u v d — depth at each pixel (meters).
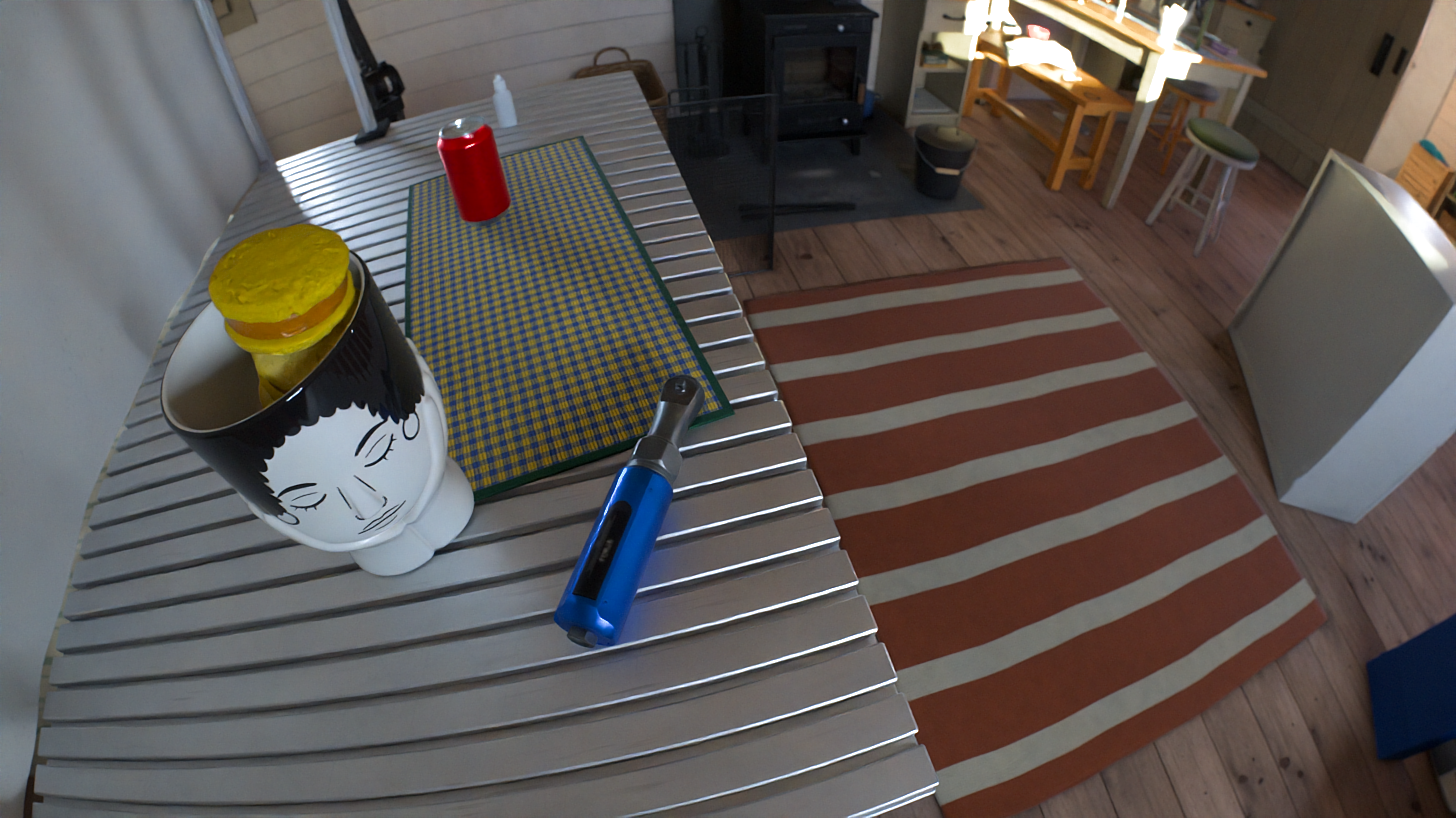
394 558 0.376
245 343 0.232
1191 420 1.452
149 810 0.269
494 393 0.501
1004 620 1.142
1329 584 1.101
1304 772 0.831
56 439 0.390
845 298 1.766
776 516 0.438
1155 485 1.328
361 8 1.842
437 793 0.313
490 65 2.223
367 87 1.090
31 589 0.317
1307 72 2.275
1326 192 1.177
